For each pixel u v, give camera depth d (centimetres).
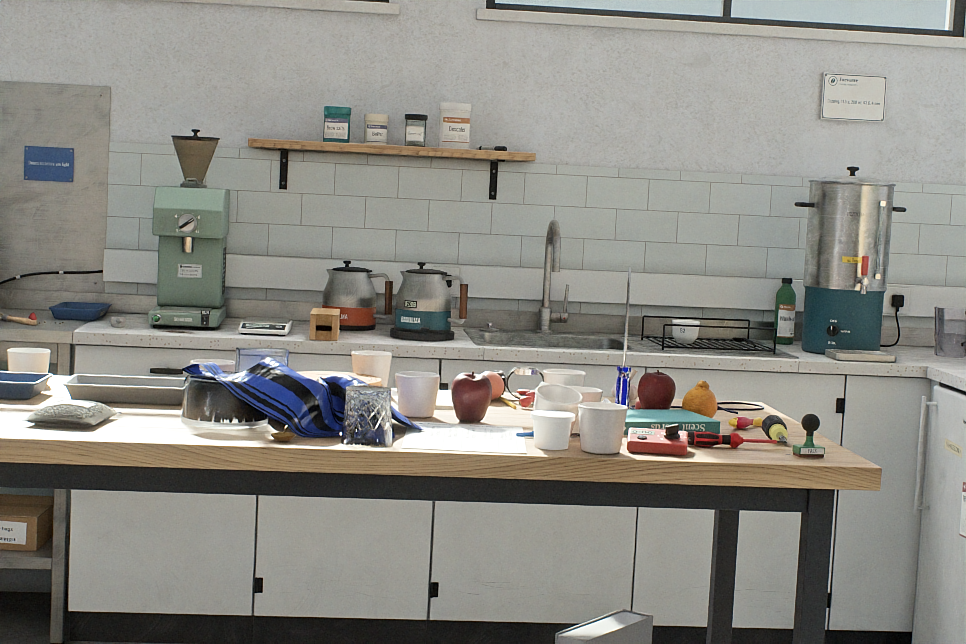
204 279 485.0
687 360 467.9
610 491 281.6
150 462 267.2
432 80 515.3
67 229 508.7
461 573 470.1
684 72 522.3
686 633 484.9
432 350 461.0
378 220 516.9
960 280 535.9
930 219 533.1
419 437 285.2
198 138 478.4
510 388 466.3
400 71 514.1
